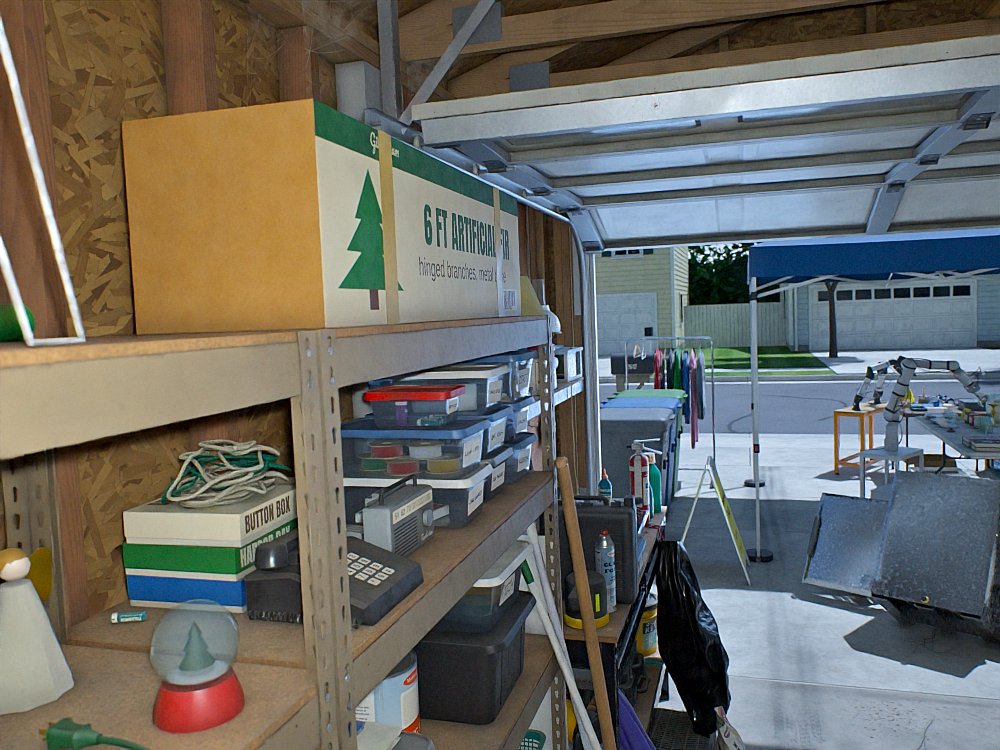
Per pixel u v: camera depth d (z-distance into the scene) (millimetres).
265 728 860
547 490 2075
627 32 2266
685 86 1634
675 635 3279
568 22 2300
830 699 3698
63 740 824
